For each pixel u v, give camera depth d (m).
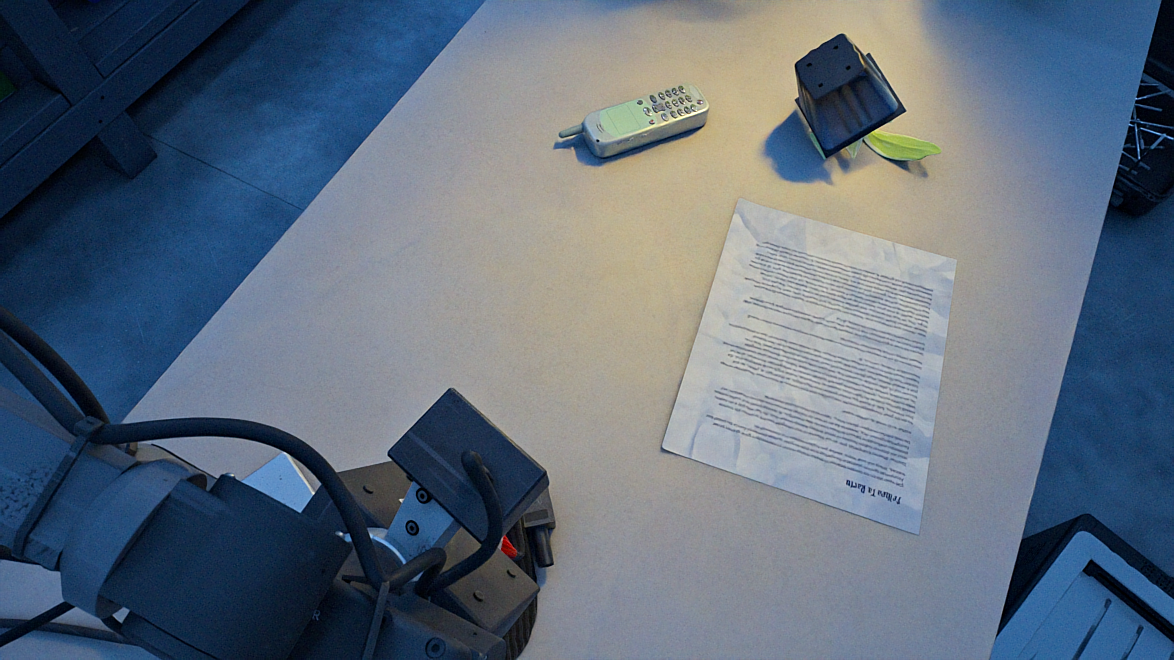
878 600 0.586
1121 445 1.570
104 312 1.695
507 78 0.835
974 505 0.620
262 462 0.632
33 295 1.713
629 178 0.772
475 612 0.375
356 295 0.707
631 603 0.583
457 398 0.377
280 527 0.254
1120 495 1.522
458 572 0.355
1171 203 1.858
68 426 0.253
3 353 0.254
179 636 0.236
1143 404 1.613
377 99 1.993
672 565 0.597
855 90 0.721
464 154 0.785
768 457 0.637
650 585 0.590
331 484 0.284
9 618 0.575
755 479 0.628
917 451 0.641
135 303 1.706
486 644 0.310
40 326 1.677
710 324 0.693
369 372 0.671
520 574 0.442
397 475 0.447
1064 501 1.515
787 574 0.594
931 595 0.588
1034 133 0.804
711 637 0.573
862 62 0.708
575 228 0.743
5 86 1.583
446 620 0.317
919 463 0.636
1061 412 1.603
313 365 0.673
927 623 0.578
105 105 1.702
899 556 0.601
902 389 0.667
